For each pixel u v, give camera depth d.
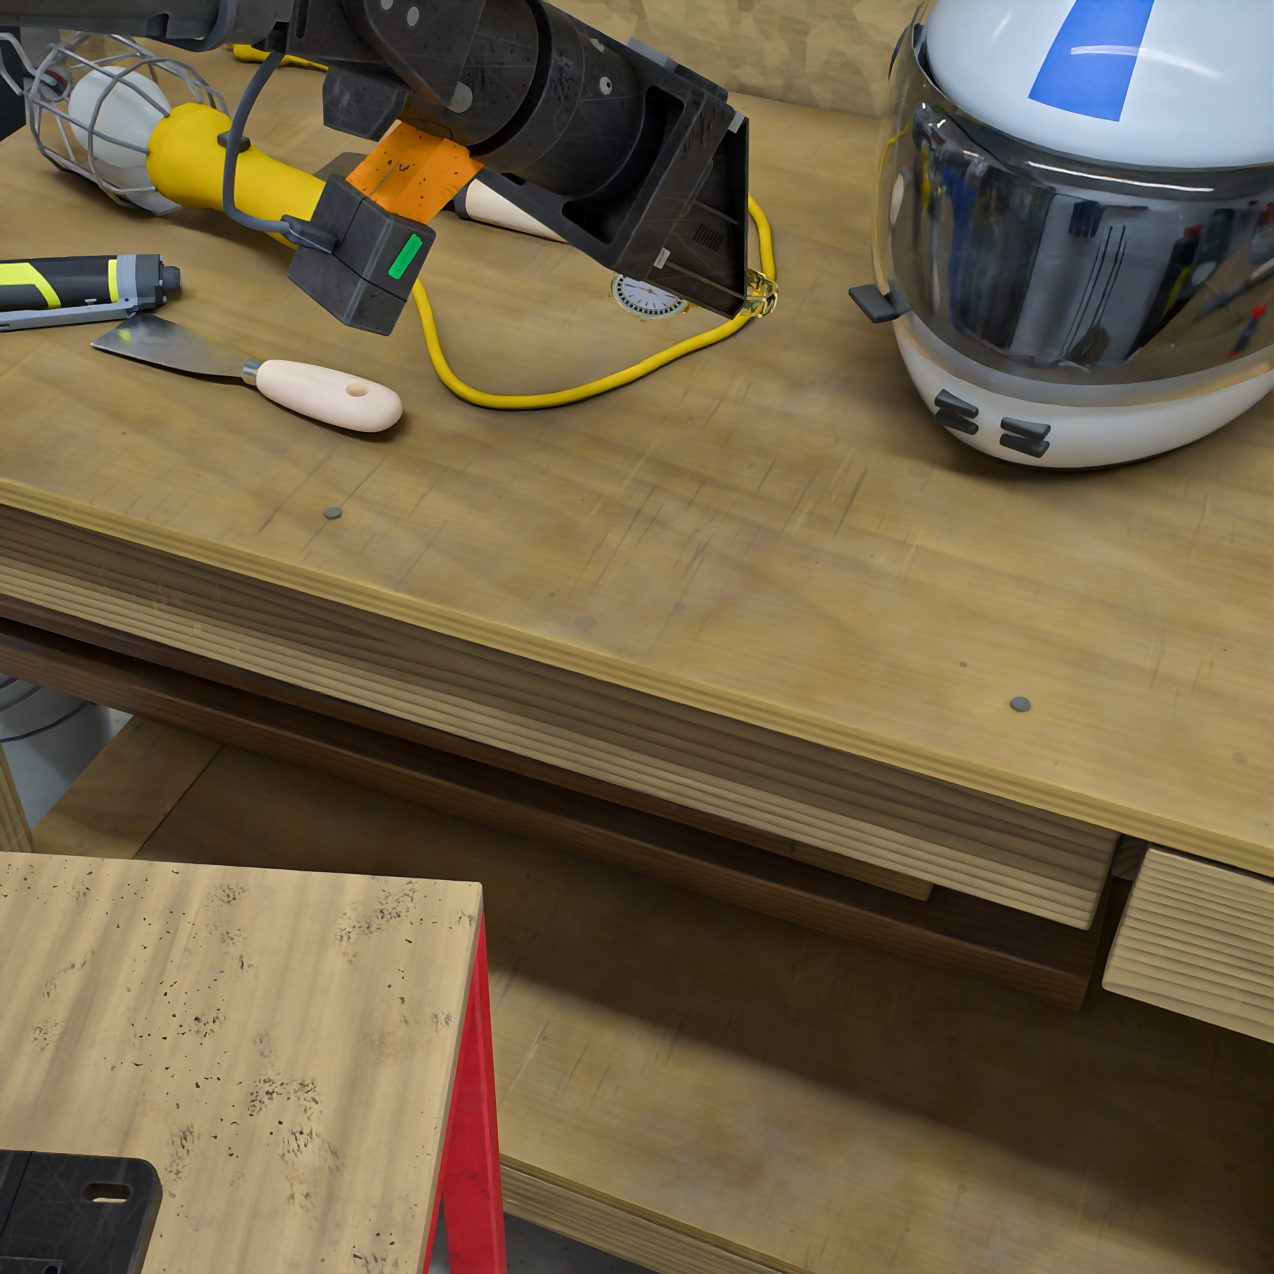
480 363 0.927
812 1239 1.088
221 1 0.450
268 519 0.824
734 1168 1.124
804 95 1.172
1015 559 0.811
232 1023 0.633
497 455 0.866
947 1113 1.157
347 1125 0.602
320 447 0.868
